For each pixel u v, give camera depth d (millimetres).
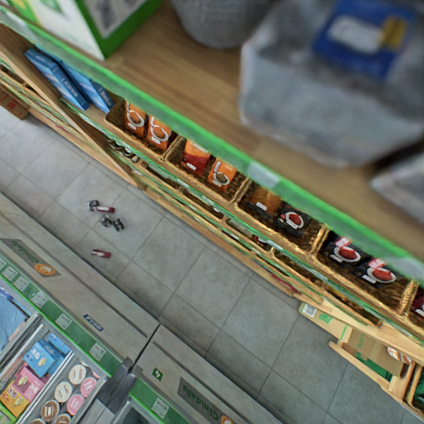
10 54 624
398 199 272
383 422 1608
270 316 1807
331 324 1368
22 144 2258
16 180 2142
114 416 944
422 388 1093
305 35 270
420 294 583
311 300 1460
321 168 304
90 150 2099
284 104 230
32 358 1103
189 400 1108
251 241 986
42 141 2269
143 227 2015
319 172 302
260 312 1815
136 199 2093
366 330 944
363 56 185
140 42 369
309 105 214
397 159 250
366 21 197
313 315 1588
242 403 1414
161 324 1695
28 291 1088
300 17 259
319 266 639
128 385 970
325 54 185
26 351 1220
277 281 1766
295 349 1740
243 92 253
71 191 2113
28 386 1069
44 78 736
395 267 311
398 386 1140
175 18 386
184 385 1192
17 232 1530
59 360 1139
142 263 1923
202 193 713
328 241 648
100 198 2094
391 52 186
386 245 280
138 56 360
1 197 1914
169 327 1780
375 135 204
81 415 938
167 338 1551
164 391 1050
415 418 1616
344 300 981
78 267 1654
